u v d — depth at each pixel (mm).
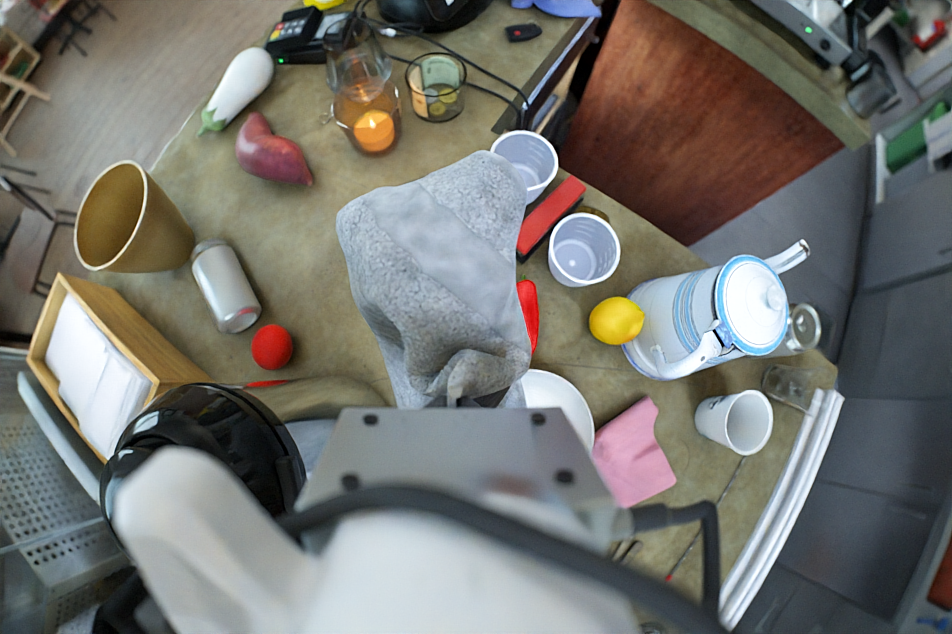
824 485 1206
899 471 872
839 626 746
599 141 1313
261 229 530
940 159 1107
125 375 361
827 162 1723
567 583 58
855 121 611
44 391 383
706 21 671
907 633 517
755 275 319
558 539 56
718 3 642
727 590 453
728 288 324
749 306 311
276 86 570
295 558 72
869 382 1242
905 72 1981
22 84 1520
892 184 1498
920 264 1111
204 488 62
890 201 1415
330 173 545
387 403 498
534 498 84
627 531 109
